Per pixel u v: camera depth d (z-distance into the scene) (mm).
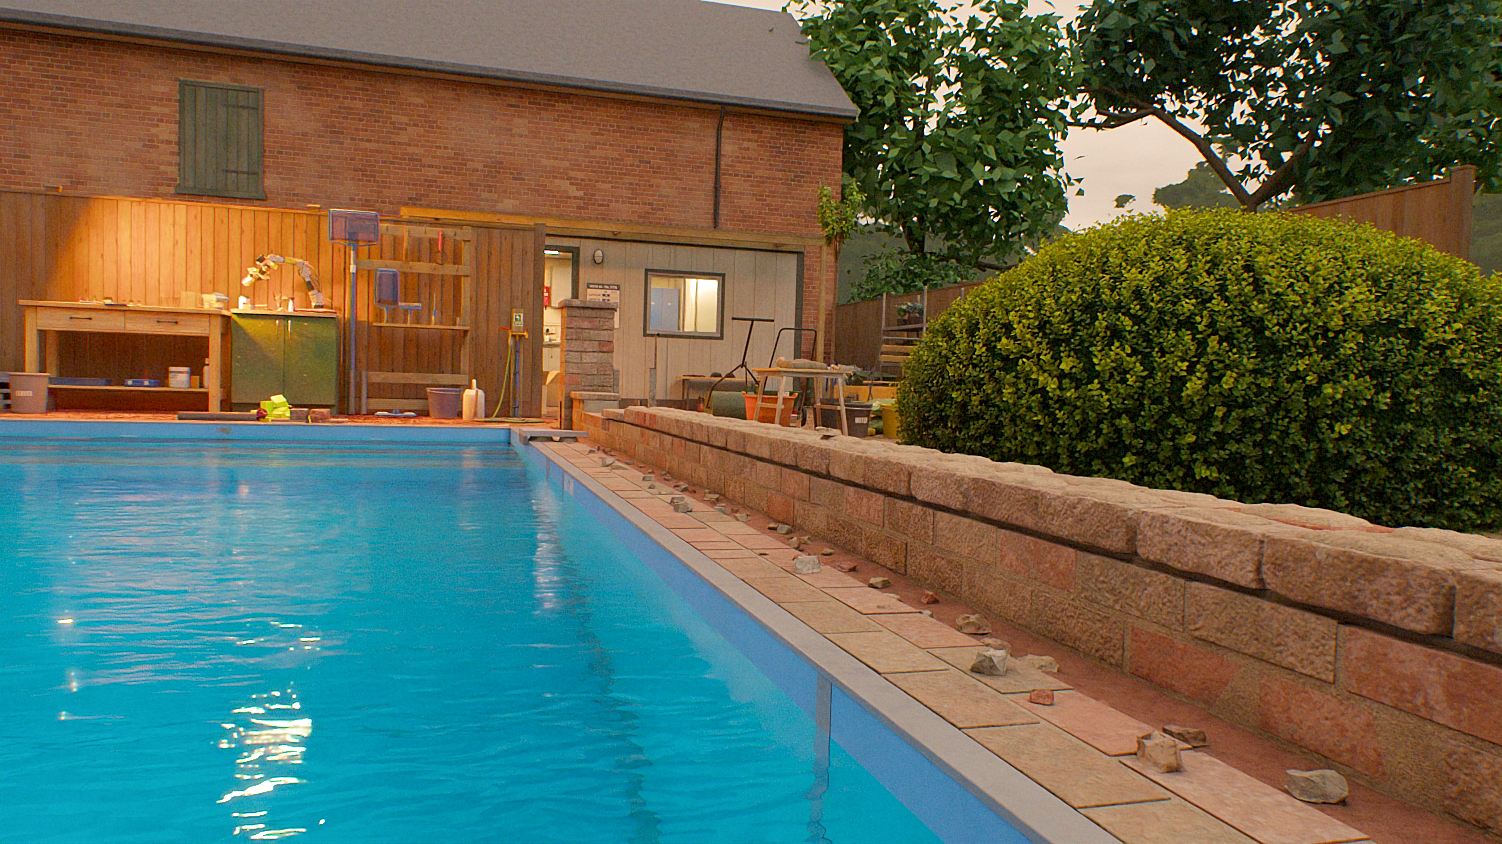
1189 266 3730
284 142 15923
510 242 9908
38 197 8777
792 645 1466
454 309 9793
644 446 4827
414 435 6919
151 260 9041
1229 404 3360
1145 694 1379
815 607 1710
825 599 1783
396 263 9441
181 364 9147
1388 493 3295
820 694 1359
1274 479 3331
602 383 7444
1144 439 3453
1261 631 1215
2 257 8726
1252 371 3372
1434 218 6625
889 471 2206
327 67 16049
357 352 9563
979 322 4096
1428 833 967
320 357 8987
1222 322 3436
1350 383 3282
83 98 15131
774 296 14264
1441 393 3370
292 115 15939
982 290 4257
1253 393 3354
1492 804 952
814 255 18519
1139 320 3578
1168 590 1369
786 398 8692
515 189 16951
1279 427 3296
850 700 1265
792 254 14309
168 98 15441
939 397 4031
